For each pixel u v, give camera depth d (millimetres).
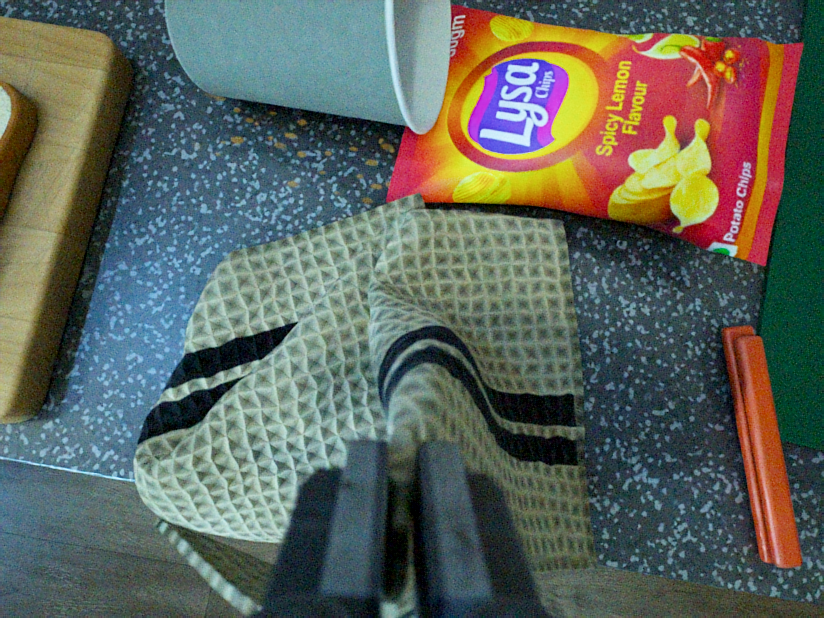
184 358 232
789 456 244
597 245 260
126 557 1074
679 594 1087
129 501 1093
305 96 220
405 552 79
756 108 225
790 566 224
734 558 236
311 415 224
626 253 259
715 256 260
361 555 60
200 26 213
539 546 193
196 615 1059
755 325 255
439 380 126
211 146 264
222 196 260
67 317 246
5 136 225
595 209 237
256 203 259
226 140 265
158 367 245
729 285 258
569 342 248
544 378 243
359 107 216
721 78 220
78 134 240
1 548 1072
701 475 242
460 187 248
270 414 220
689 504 240
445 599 55
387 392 134
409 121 211
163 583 1068
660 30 281
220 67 222
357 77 199
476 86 252
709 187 218
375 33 184
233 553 156
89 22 274
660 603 1083
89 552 1074
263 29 201
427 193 254
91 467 236
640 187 222
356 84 202
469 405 147
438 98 253
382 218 255
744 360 233
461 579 57
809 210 262
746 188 222
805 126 270
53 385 242
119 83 256
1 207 230
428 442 87
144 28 274
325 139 266
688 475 242
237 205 259
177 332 248
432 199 254
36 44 247
